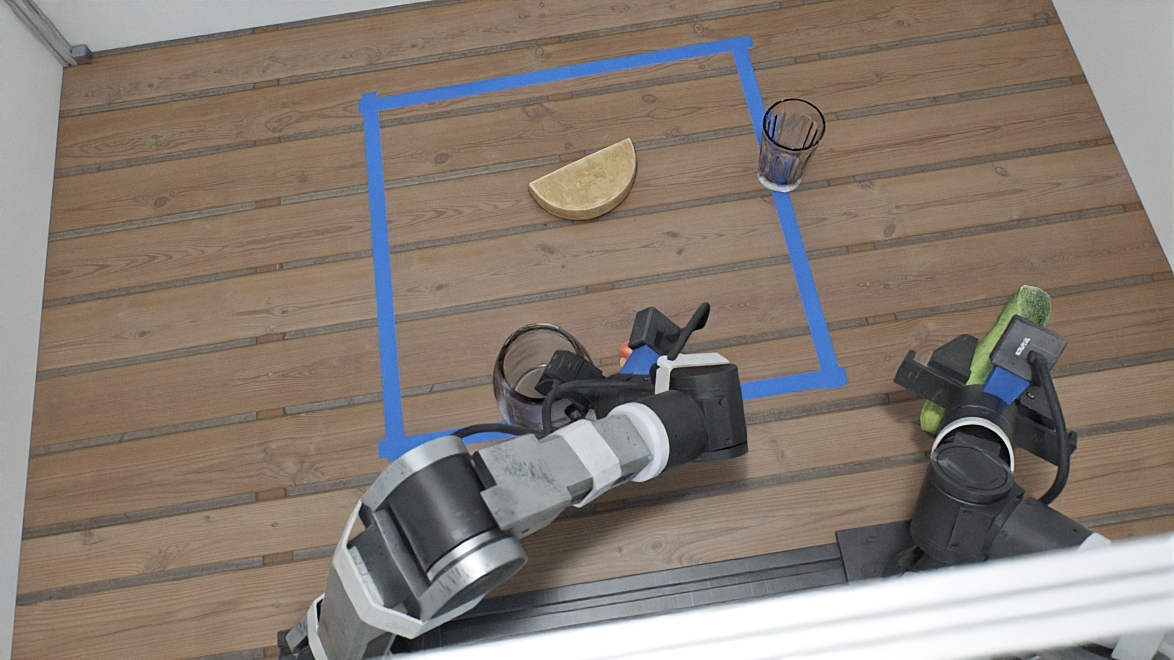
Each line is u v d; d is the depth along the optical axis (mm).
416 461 588
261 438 1059
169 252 1160
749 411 1042
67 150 1228
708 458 737
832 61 1221
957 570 220
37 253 1148
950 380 800
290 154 1208
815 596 218
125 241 1169
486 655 217
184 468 1050
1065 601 219
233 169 1203
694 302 1097
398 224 1159
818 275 1102
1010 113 1176
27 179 1151
